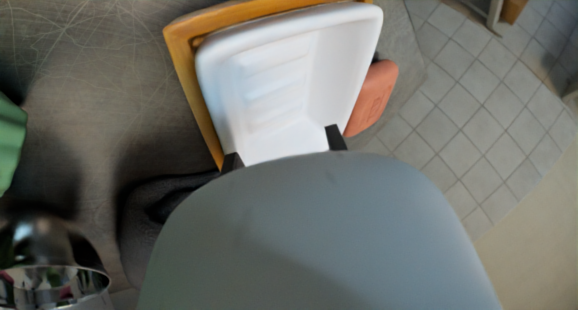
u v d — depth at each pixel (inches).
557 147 19.93
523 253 23.15
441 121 33.86
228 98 3.48
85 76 2.99
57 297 4.32
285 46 4.19
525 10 20.61
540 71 21.06
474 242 29.42
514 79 24.69
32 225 2.98
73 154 3.84
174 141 5.69
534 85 22.24
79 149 3.88
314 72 5.26
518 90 24.42
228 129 3.58
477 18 27.41
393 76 7.87
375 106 8.80
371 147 42.19
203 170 7.48
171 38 2.38
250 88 4.65
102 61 3.04
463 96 31.09
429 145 35.40
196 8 3.43
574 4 12.18
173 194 6.63
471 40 28.93
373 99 8.27
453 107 32.37
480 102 29.21
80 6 2.11
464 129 31.30
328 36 4.28
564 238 17.75
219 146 4.61
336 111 5.85
